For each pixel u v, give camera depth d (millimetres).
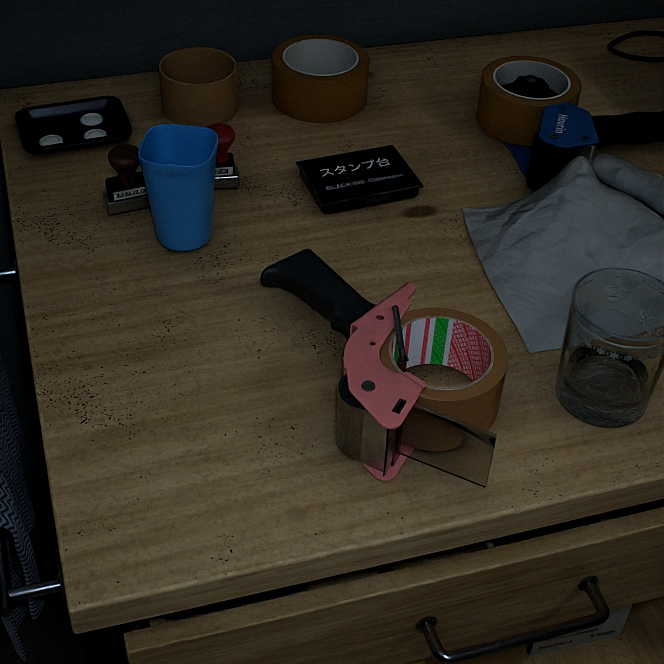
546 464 814
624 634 1159
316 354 891
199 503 773
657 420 852
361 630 826
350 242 1003
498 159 1116
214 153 928
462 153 1121
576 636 1132
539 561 836
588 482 802
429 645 831
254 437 822
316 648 824
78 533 750
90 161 1084
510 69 1164
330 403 851
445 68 1252
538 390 871
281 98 1154
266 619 780
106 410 836
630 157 1130
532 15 1323
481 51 1286
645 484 808
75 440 812
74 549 740
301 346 898
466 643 888
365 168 1066
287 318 922
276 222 1021
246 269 968
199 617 779
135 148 992
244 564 737
